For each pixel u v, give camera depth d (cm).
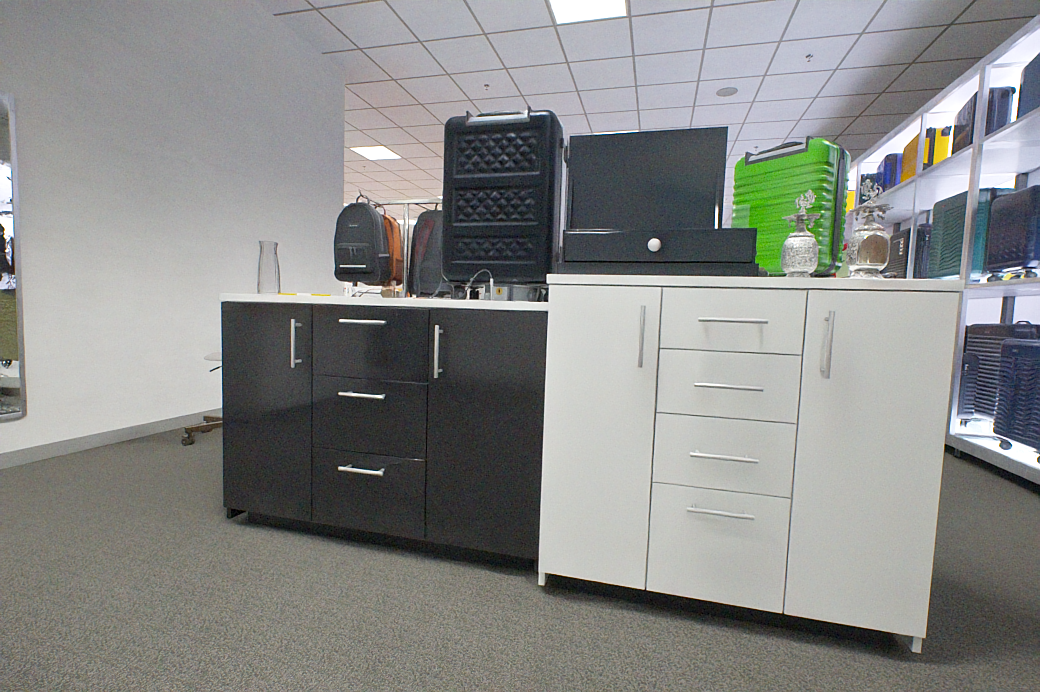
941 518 223.2
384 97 547.5
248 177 383.0
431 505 165.7
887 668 124.4
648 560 140.9
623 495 141.7
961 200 335.4
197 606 140.1
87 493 218.4
